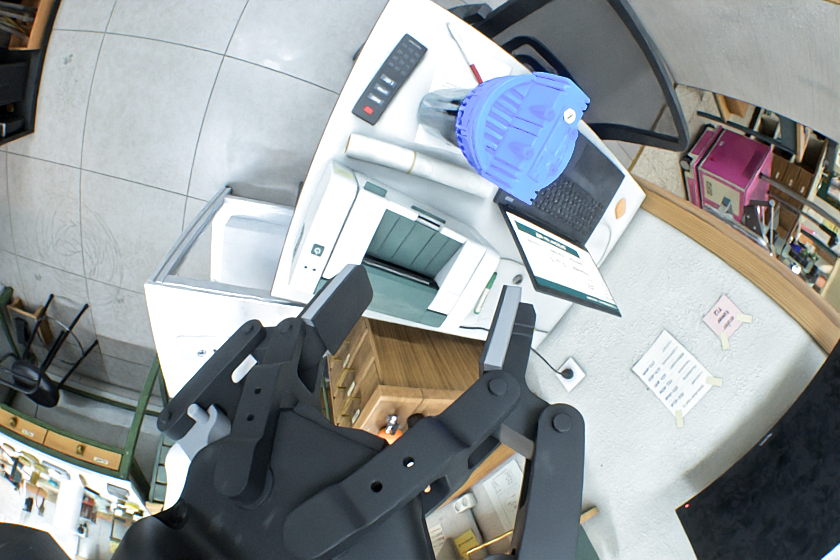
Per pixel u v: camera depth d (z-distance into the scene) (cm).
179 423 8.2
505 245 74.0
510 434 7.5
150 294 52.8
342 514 5.2
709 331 56.4
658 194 75.4
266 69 87.6
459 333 88.5
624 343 78.4
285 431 7.7
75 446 65.4
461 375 94.2
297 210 54.6
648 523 53.6
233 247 101.1
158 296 53.8
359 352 96.0
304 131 106.7
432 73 46.2
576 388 89.0
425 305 56.8
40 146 58.7
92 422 115.2
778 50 40.9
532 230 63.6
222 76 83.2
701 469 47.7
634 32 29.8
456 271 55.1
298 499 6.1
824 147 88.8
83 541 61.8
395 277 51.7
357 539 5.2
